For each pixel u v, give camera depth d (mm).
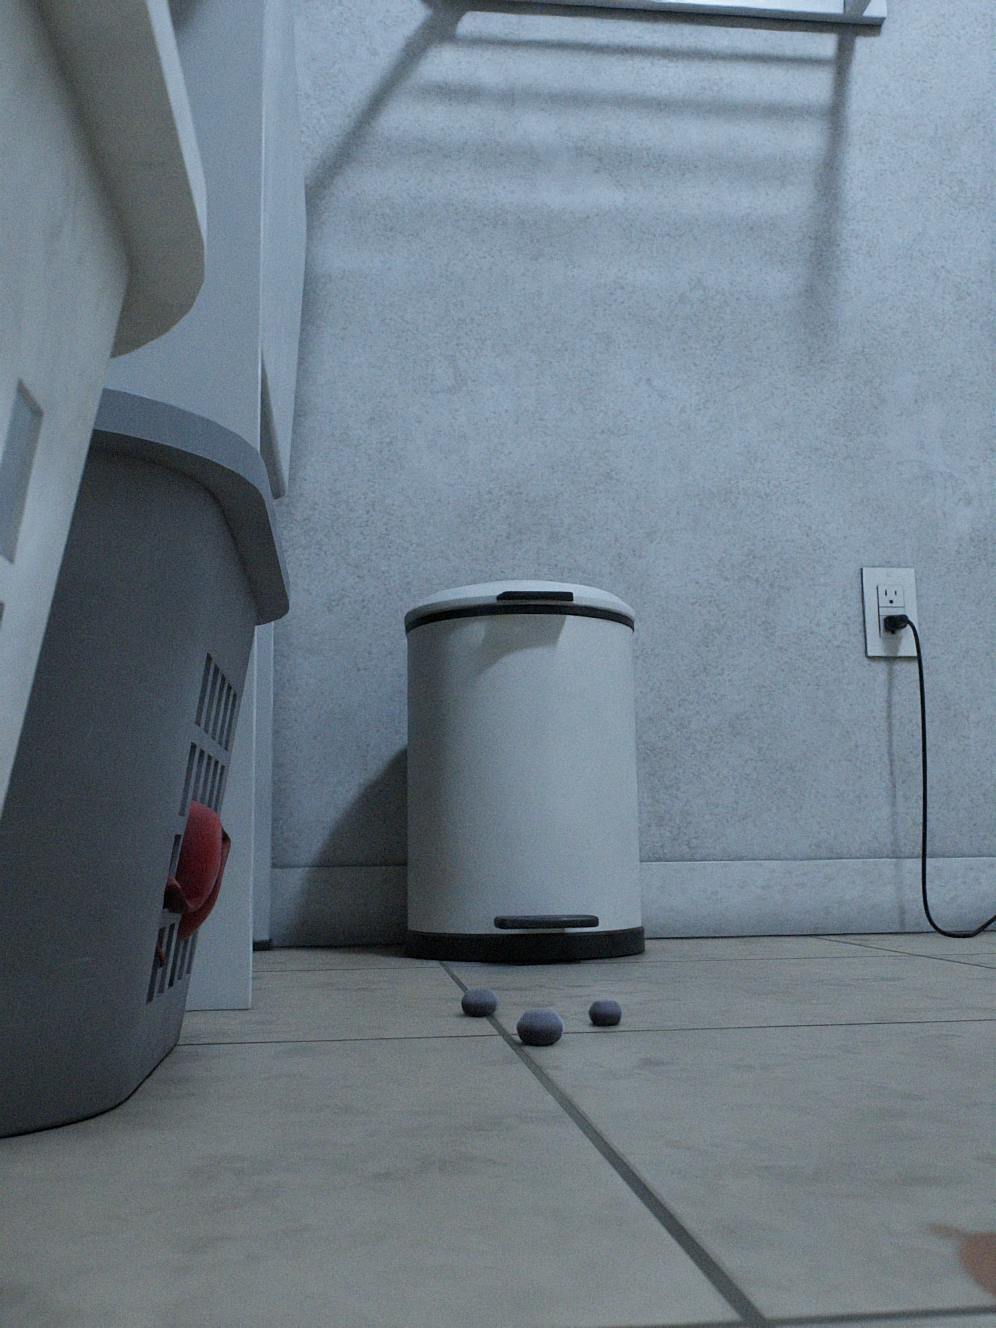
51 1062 482
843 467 1647
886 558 1635
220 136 957
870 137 1724
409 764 1332
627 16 1709
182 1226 356
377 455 1576
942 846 1585
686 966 1144
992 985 950
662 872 1530
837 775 1583
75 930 484
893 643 1613
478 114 1662
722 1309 285
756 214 1687
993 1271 307
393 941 1481
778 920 1538
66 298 270
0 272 227
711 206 1681
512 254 1638
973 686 1622
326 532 1554
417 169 1640
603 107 1684
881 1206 366
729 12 1718
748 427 1640
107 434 457
